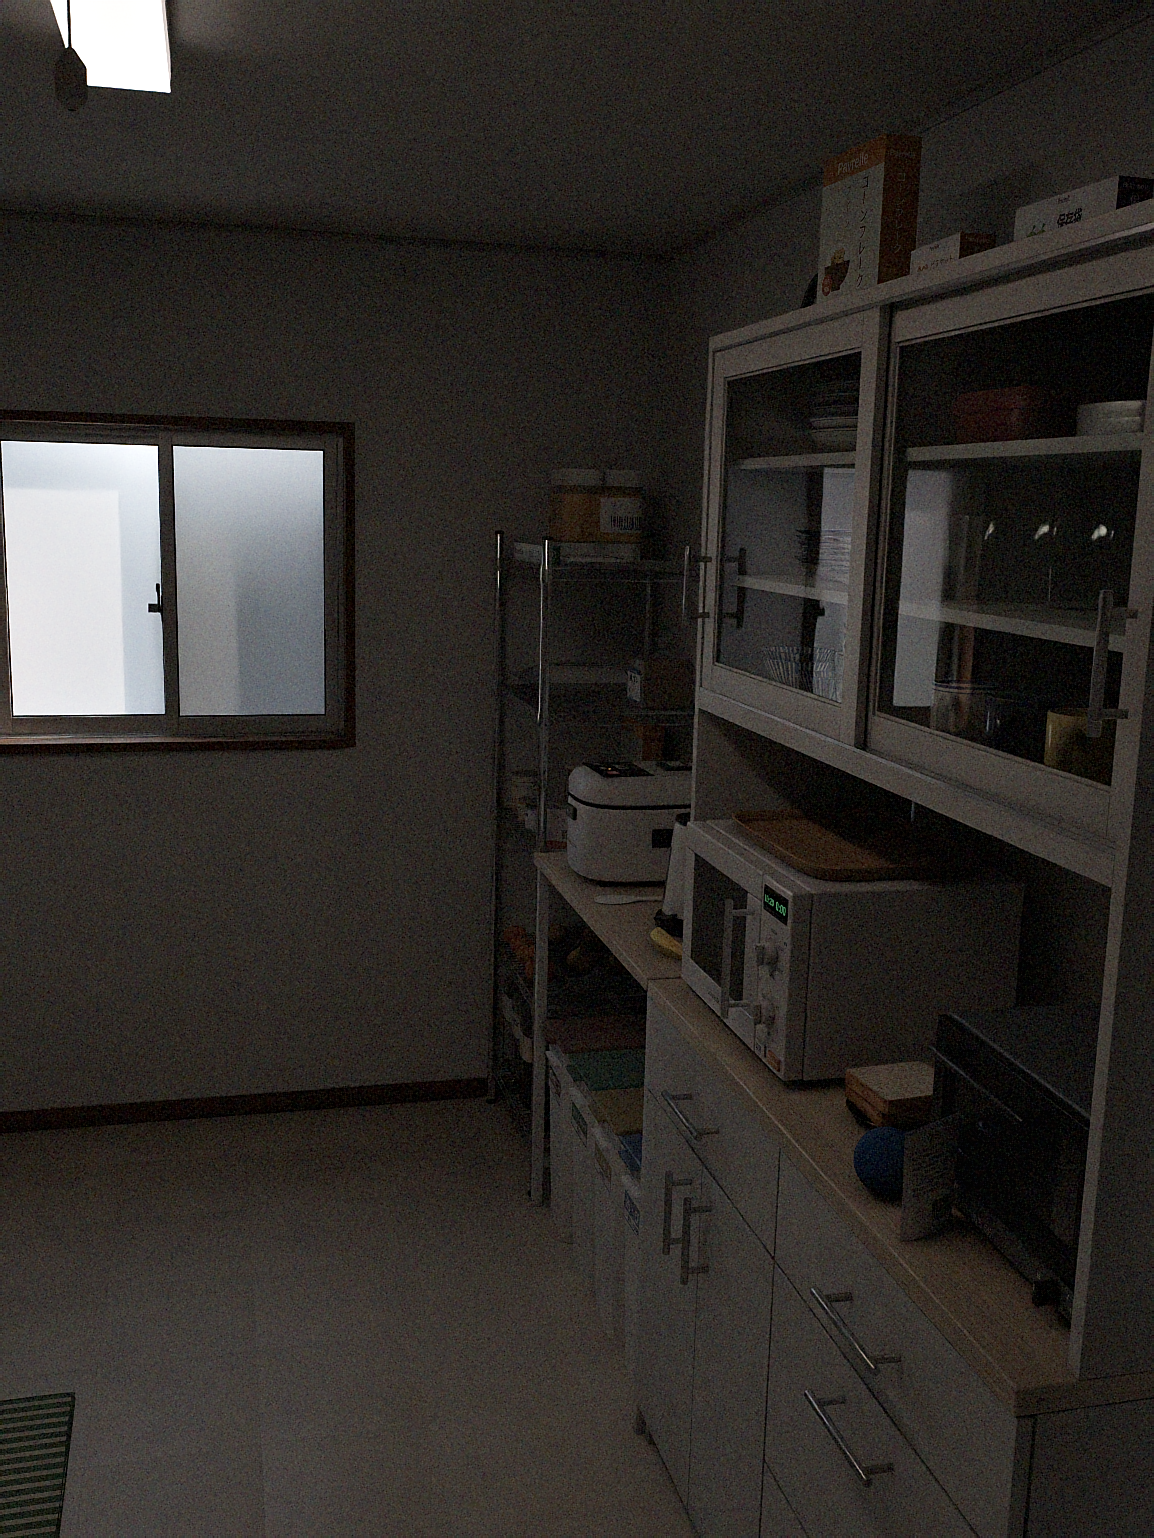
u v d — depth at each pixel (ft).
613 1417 9.251
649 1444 8.994
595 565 11.520
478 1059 14.115
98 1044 13.197
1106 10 6.506
